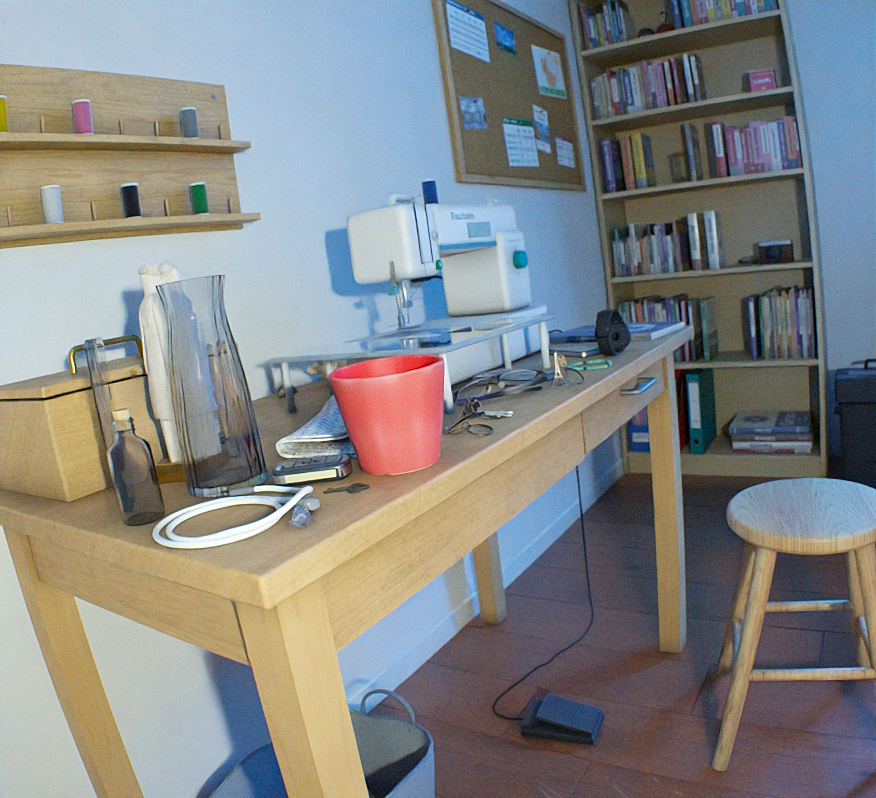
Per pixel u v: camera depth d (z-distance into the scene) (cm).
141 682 99.6
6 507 67.9
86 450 69.2
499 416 79.7
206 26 111.8
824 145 236.8
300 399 113.5
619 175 266.3
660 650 151.1
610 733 125.6
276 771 105.2
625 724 127.5
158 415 69.2
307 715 52.1
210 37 112.7
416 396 61.4
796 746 110.3
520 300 128.3
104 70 95.8
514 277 126.5
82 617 92.3
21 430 69.6
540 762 120.6
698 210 268.5
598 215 265.8
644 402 126.4
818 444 249.4
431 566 68.6
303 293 132.6
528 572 203.7
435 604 167.5
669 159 270.2
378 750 112.2
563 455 95.6
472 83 185.4
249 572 44.8
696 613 164.5
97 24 94.1
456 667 157.9
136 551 52.3
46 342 89.6
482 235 119.0
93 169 93.9
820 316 226.0
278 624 50.4
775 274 257.2
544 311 131.0
